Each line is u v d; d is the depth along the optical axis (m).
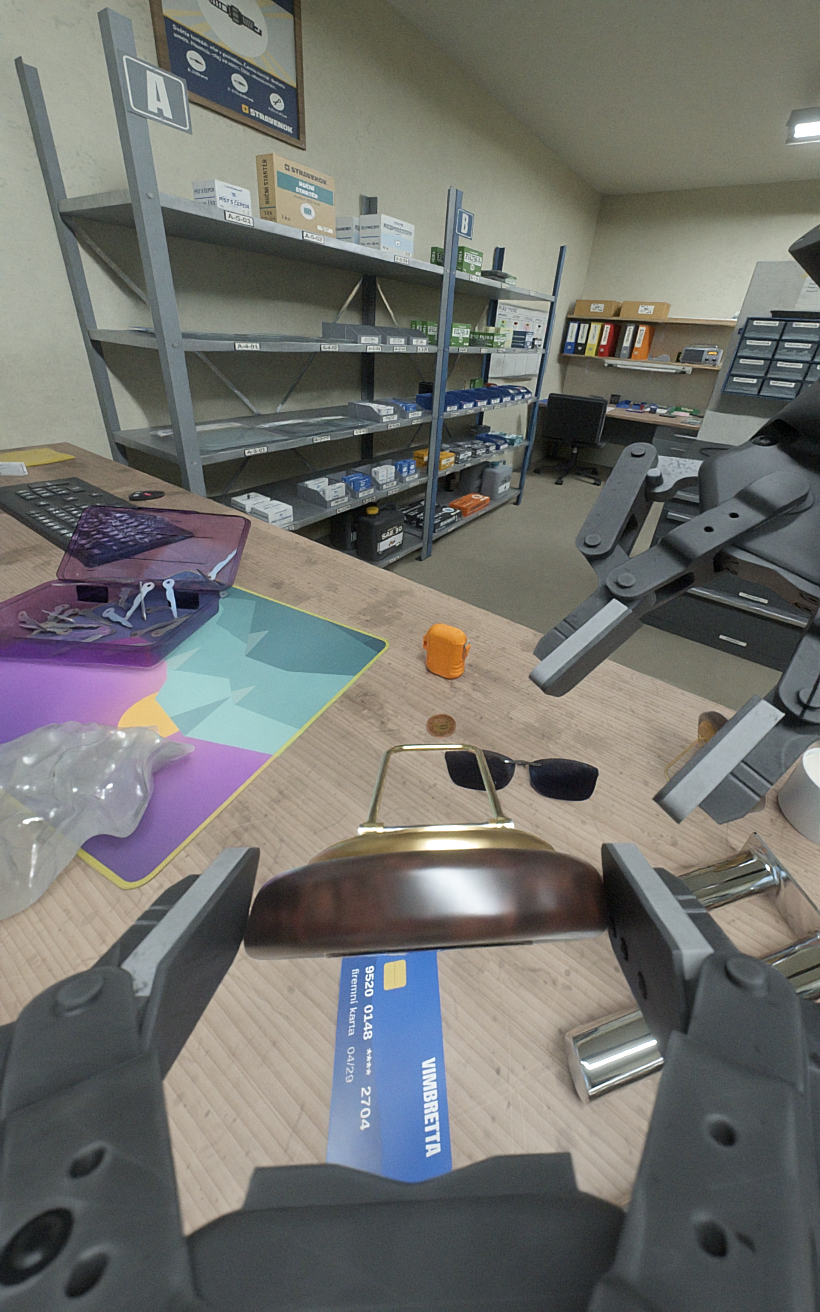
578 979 0.266
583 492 3.372
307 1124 0.211
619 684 0.498
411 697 0.460
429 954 0.271
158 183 1.207
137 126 0.828
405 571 2.096
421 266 1.552
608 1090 0.215
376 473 1.785
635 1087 0.229
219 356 1.487
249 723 0.415
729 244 3.169
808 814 0.349
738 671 1.603
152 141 1.169
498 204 2.450
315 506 1.595
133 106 0.812
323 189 1.186
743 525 0.129
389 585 0.656
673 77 1.884
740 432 1.796
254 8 1.249
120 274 1.192
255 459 1.723
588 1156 0.208
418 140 1.869
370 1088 0.222
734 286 3.230
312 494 1.603
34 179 1.021
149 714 0.416
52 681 0.445
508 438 2.690
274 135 1.391
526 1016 0.250
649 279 3.490
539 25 1.631
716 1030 0.058
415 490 2.684
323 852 0.099
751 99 2.004
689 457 1.564
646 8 1.510
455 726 0.427
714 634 1.694
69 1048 0.054
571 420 3.278
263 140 1.385
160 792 0.350
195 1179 0.196
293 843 0.324
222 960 0.086
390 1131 0.211
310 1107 0.216
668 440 3.158
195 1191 0.193
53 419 1.186
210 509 0.865
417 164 1.905
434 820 0.346
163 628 0.520
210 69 1.213
